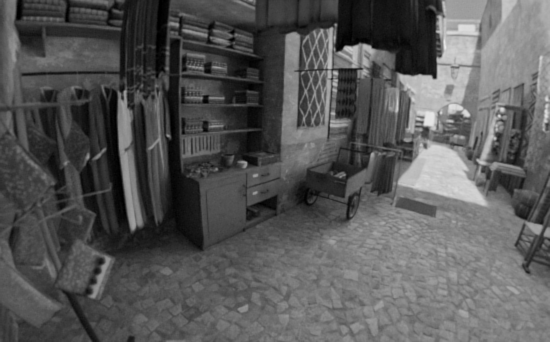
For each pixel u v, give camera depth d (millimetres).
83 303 1321
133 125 1717
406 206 3459
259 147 3071
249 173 2489
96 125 1364
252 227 2779
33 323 447
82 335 1065
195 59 2062
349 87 2296
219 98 2391
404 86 7712
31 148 645
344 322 1413
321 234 2658
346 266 2055
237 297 1657
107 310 1325
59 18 1092
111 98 1574
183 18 1836
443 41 4456
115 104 1647
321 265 2085
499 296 1362
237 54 2512
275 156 2785
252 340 1275
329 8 829
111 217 1592
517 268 1644
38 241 704
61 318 1133
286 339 1290
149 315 1371
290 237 2586
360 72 4272
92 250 624
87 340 1043
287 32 1085
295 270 2012
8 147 376
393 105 3956
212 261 2085
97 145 1373
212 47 2171
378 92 2924
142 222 1877
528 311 1119
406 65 1729
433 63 1583
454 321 1251
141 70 867
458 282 1651
